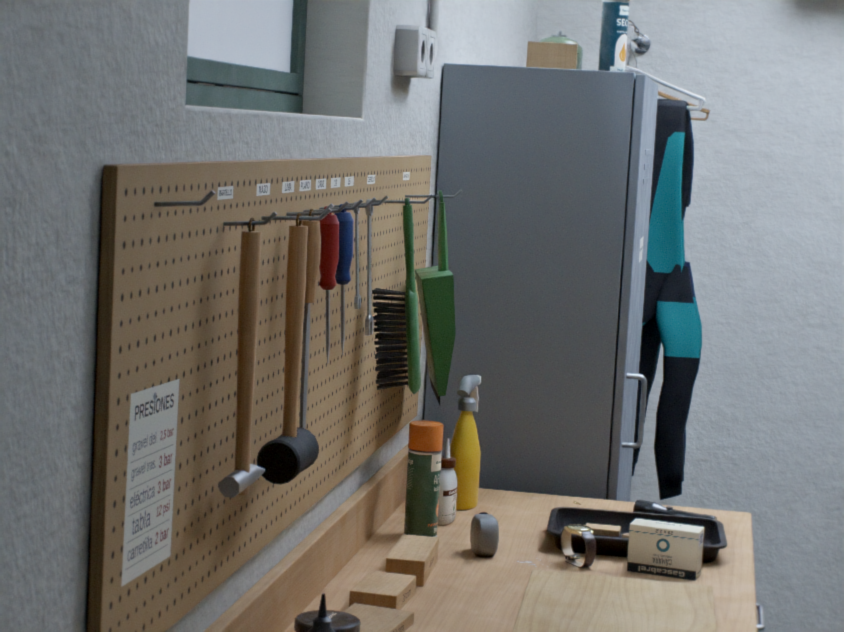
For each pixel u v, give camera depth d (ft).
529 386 11.198
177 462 6.009
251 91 7.971
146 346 5.593
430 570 8.765
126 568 5.550
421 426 9.436
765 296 15.980
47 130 4.792
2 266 4.558
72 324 5.083
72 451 5.157
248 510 6.992
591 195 11.011
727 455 16.180
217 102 7.459
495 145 11.090
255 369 6.941
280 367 7.338
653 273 13.707
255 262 6.316
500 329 11.197
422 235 10.553
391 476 9.966
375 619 7.717
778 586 16.211
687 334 13.642
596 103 10.951
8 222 4.576
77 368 5.148
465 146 11.125
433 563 8.871
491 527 9.154
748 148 15.881
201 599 6.421
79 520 5.257
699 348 13.651
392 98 9.592
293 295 6.830
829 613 16.150
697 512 10.607
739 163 15.908
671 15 15.891
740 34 15.797
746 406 16.106
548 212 11.070
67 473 5.130
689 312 13.654
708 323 16.096
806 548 16.131
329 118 8.142
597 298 11.066
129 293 5.395
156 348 5.694
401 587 8.155
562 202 11.048
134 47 5.434
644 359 13.924
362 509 9.192
